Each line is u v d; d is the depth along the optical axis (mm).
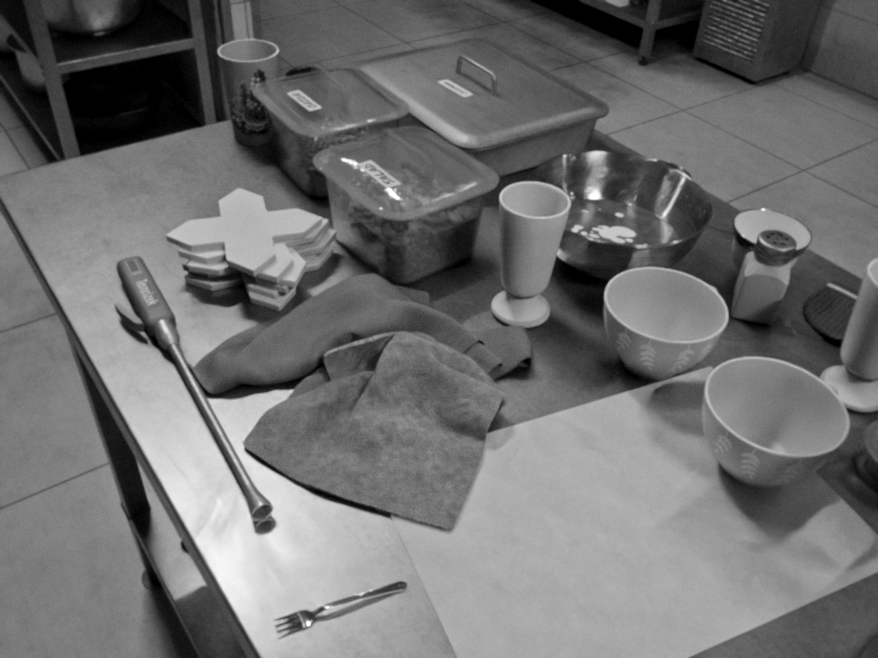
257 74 1079
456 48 1282
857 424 774
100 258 924
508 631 591
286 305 874
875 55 3545
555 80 1210
